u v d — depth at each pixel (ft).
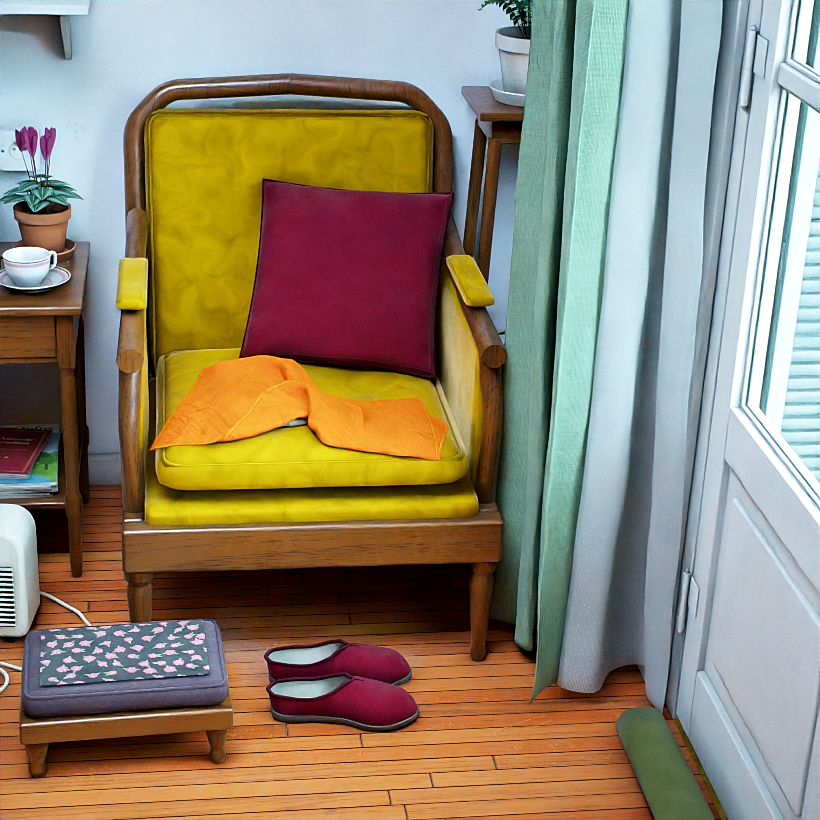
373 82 10.943
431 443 9.639
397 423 9.790
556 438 9.132
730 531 8.639
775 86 7.889
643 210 8.604
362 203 10.665
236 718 9.461
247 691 9.715
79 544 10.750
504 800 8.867
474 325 9.786
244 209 10.987
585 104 8.451
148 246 10.987
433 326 10.550
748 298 8.321
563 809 8.818
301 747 9.231
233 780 8.933
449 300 10.638
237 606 10.592
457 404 10.388
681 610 9.307
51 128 10.684
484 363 9.522
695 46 8.166
